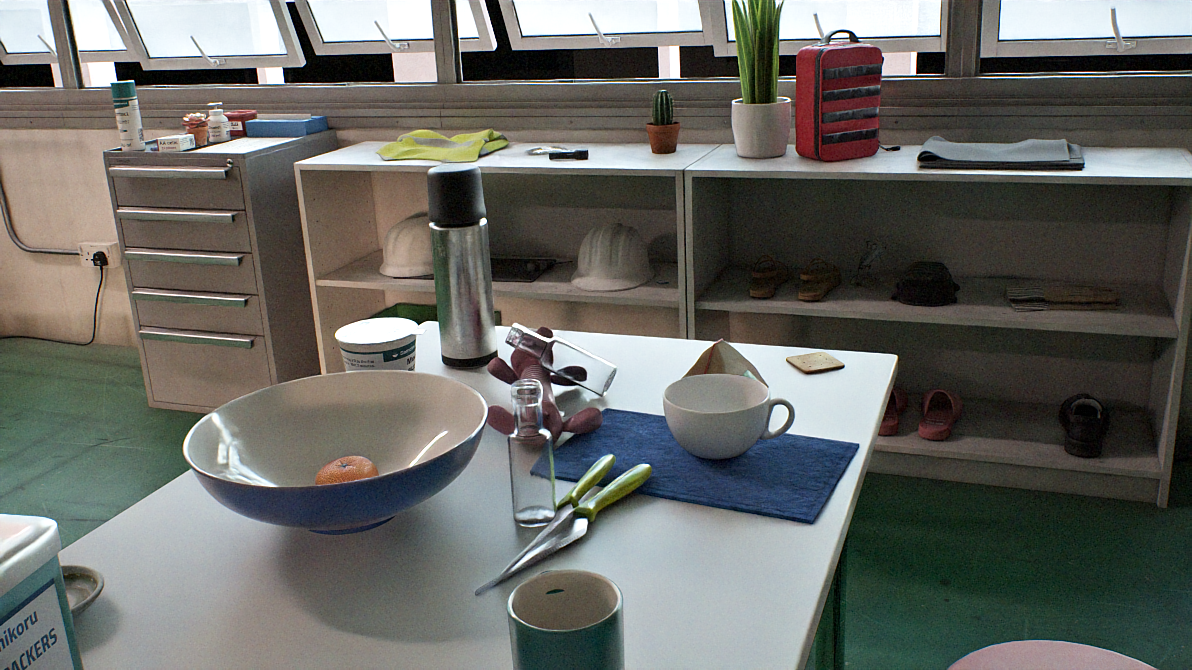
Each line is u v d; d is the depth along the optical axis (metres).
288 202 3.256
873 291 2.809
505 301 3.411
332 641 0.894
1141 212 2.699
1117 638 2.080
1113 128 2.696
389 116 3.399
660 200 3.129
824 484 1.103
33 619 0.713
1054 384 2.900
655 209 3.143
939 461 2.719
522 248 3.333
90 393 3.627
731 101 3.032
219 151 3.161
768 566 0.969
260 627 0.919
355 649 0.882
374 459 1.173
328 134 3.422
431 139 3.160
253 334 3.241
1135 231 2.717
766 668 0.831
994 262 2.858
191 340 3.288
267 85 3.608
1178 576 2.269
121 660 0.884
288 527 1.084
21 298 4.208
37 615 0.717
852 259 2.987
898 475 2.767
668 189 3.111
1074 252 2.782
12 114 3.932
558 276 3.097
